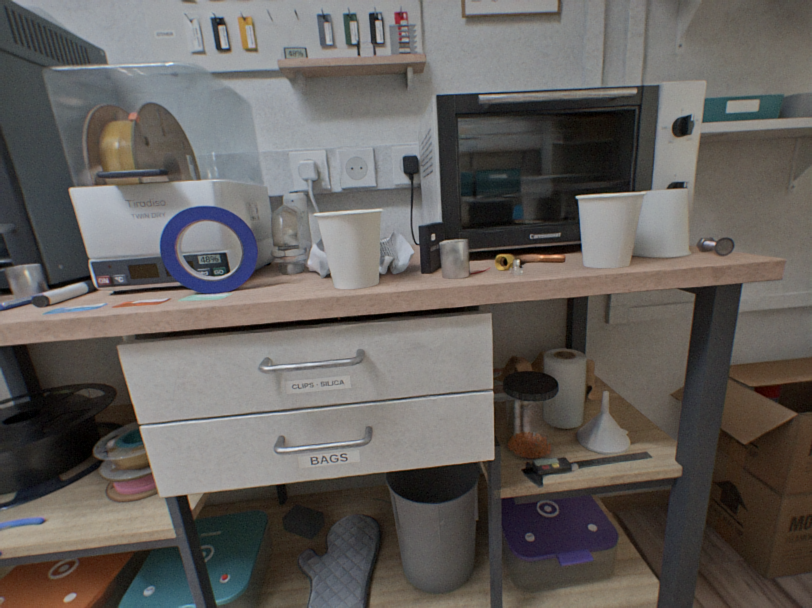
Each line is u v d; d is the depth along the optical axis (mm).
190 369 516
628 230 538
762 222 1108
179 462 549
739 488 1115
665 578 753
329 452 567
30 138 636
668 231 606
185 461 550
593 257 563
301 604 842
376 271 542
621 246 544
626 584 840
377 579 887
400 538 849
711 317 590
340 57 841
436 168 651
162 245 519
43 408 814
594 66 943
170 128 664
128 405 1036
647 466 688
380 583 877
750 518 1087
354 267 519
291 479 572
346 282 526
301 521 1010
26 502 696
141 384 516
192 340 507
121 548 632
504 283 514
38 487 731
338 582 855
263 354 520
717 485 1194
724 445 1161
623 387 1206
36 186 640
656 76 982
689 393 649
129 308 500
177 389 522
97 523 639
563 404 790
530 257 636
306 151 926
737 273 540
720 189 1072
